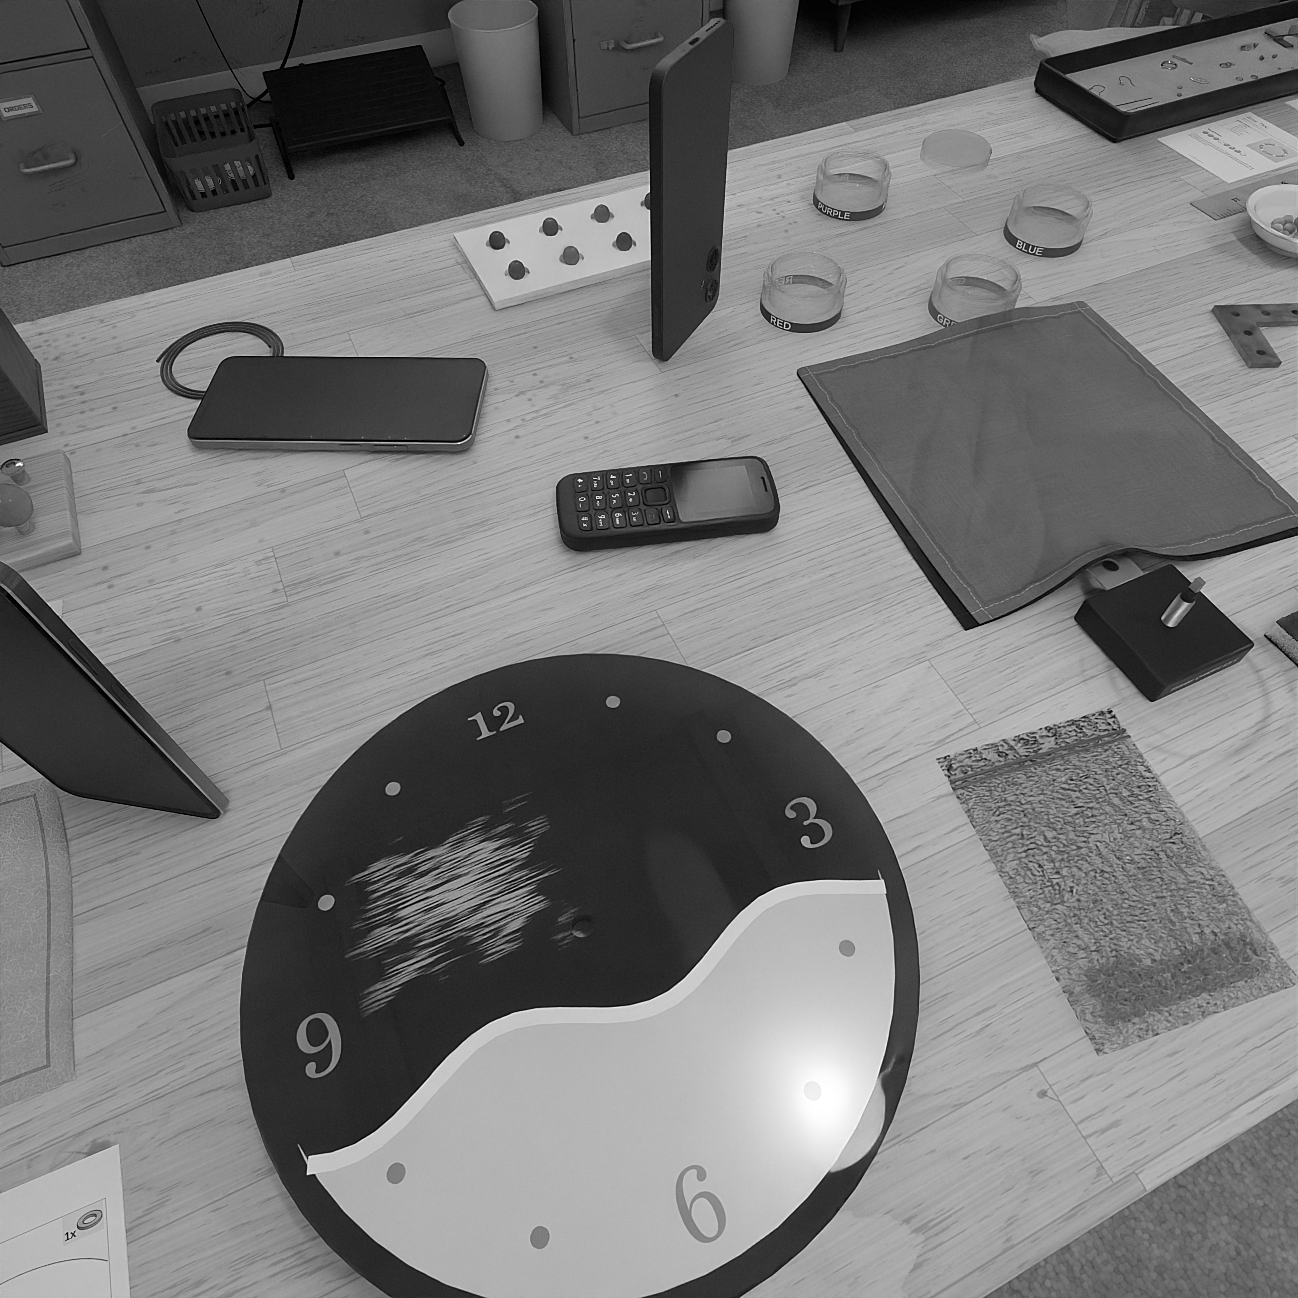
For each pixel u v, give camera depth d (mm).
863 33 2614
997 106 753
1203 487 494
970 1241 298
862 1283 292
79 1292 291
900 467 505
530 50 2127
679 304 544
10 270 1951
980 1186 307
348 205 2094
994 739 407
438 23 2435
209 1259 297
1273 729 409
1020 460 507
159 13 2170
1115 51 773
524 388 549
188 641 441
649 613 449
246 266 1954
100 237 1990
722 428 527
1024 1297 904
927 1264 295
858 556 470
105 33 1966
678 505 473
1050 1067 329
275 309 597
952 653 434
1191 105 715
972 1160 312
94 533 483
